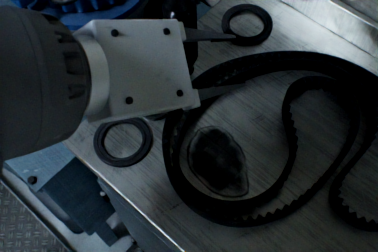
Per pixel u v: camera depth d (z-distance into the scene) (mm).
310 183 639
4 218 1503
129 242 1450
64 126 297
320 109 694
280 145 668
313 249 597
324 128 679
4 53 257
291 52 709
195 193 604
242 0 801
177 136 648
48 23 290
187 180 614
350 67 706
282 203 627
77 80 290
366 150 660
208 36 427
